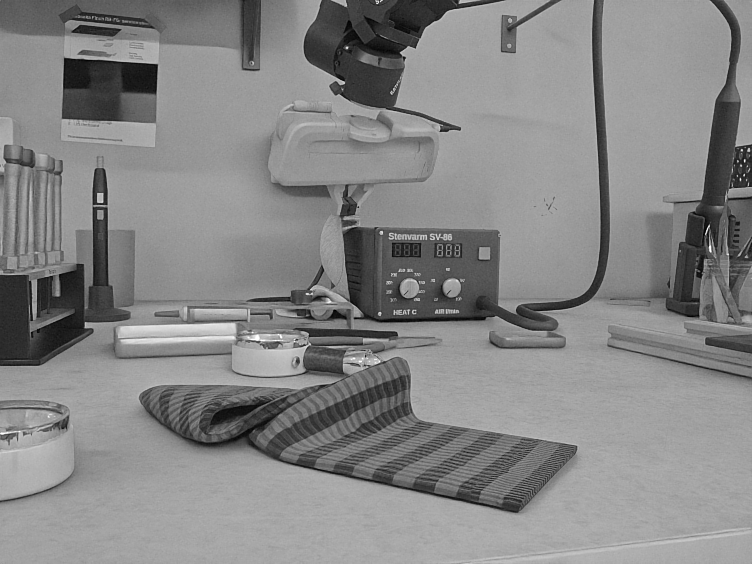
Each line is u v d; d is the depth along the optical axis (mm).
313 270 1031
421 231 788
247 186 999
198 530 242
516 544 236
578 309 968
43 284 658
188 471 300
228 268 1001
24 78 916
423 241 790
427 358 578
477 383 487
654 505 272
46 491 273
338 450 318
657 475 306
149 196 967
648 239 1167
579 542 238
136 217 965
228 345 576
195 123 975
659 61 1147
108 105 944
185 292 989
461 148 1073
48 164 588
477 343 659
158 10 951
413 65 1045
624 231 1154
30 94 920
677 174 1171
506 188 1097
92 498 267
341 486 287
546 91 1101
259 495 275
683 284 920
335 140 765
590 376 517
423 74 1050
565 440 356
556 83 1104
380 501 272
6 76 911
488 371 529
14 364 510
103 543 230
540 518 258
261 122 997
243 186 997
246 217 1002
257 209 1005
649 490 288
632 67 1135
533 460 309
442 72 1057
